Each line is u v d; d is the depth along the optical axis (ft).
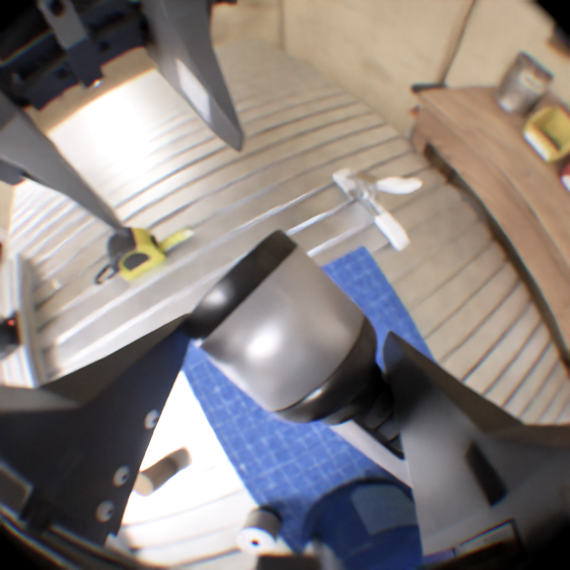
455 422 0.170
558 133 1.120
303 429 0.917
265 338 0.222
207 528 0.779
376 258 1.150
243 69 1.732
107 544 0.628
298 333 0.224
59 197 1.363
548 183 1.024
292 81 1.636
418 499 0.188
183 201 1.277
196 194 1.288
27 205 1.398
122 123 1.571
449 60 1.719
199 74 0.208
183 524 0.779
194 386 0.978
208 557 0.742
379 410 0.261
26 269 1.141
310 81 1.634
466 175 1.325
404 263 1.138
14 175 0.229
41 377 0.935
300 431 0.915
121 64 2.804
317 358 0.225
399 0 1.598
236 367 0.238
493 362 0.968
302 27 3.147
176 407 0.995
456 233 1.230
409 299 1.083
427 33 1.683
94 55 0.192
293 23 3.229
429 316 1.055
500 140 1.120
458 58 1.616
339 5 2.257
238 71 1.722
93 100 3.044
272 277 0.228
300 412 0.236
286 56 1.804
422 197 1.305
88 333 1.062
